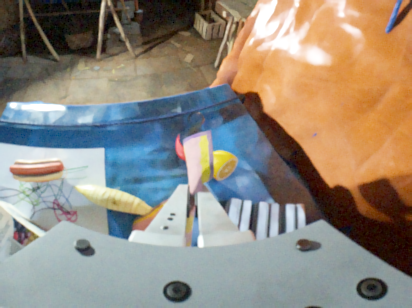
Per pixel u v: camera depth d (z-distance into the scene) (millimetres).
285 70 373
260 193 190
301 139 289
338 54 237
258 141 311
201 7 2802
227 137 330
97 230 109
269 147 291
